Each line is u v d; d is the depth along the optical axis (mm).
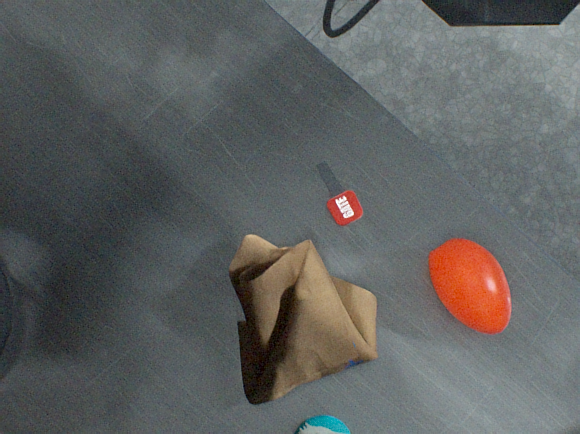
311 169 1131
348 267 1119
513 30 2077
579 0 1141
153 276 1119
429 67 2069
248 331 1111
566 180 2042
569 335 1110
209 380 1107
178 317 1115
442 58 2071
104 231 1125
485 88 2064
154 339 1112
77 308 1116
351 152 1133
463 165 2047
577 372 1106
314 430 1075
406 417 1102
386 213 1126
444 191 1128
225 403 1104
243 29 1149
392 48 2074
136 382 1107
